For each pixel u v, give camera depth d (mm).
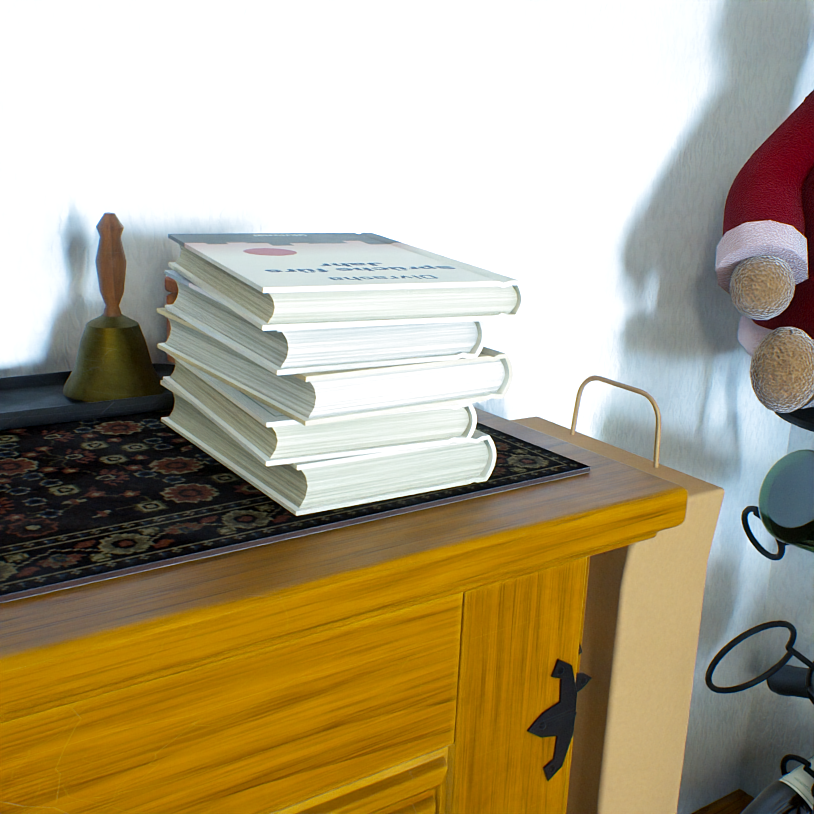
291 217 812
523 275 963
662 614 751
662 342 1095
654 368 1097
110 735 423
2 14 662
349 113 820
